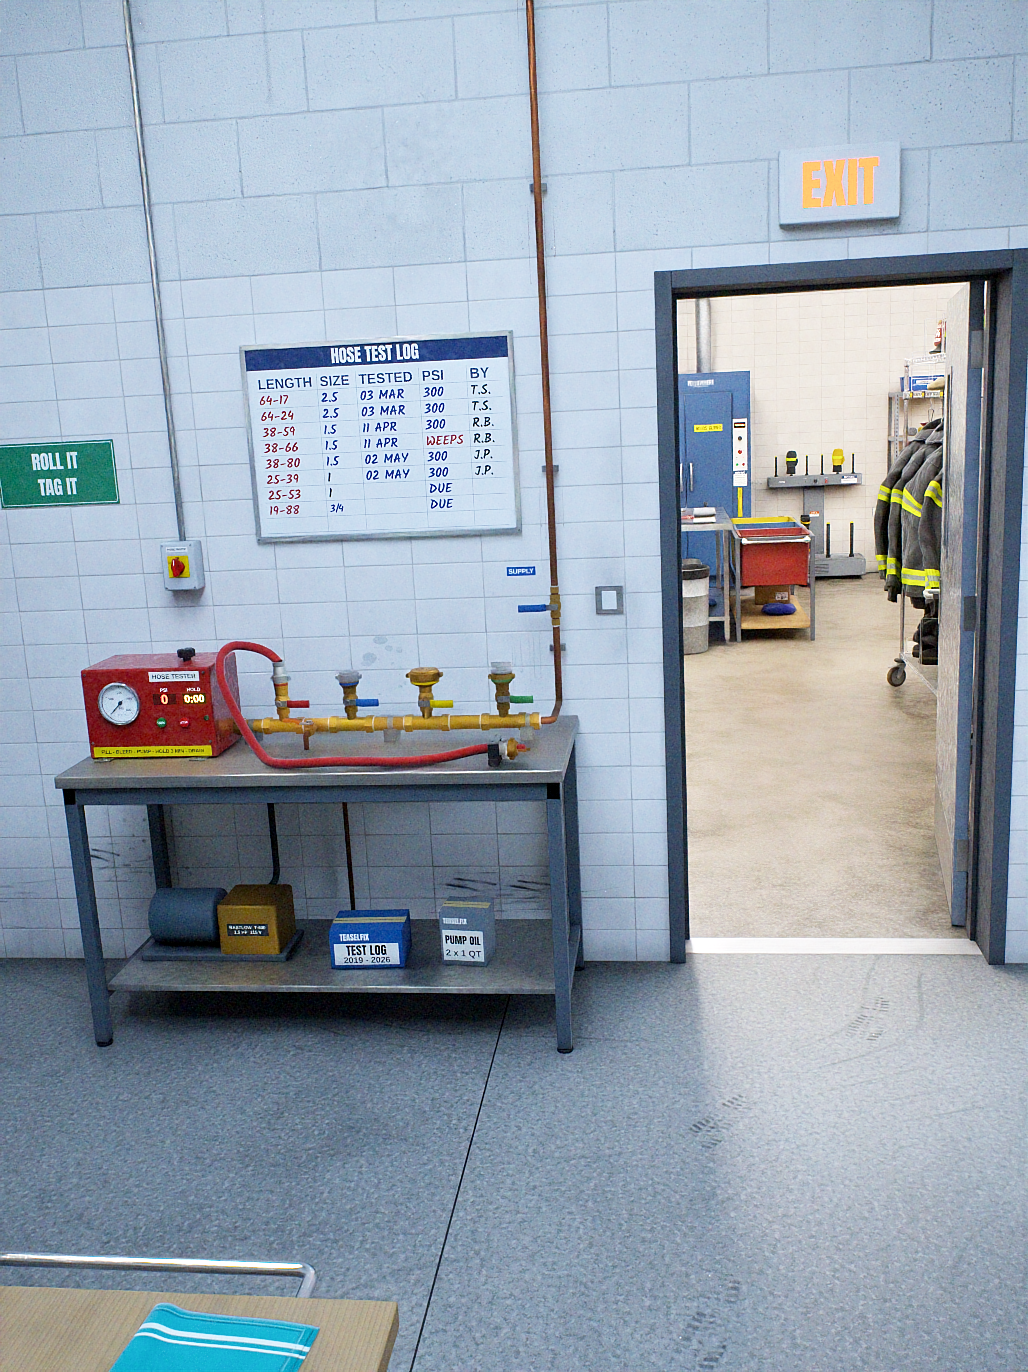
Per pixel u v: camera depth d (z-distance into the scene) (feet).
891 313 40.067
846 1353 7.761
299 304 12.290
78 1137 10.568
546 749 11.594
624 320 11.965
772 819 17.710
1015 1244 8.673
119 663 12.097
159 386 12.632
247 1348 4.421
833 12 11.181
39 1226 9.403
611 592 12.487
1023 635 12.172
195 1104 10.993
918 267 11.520
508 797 11.077
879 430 40.886
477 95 11.681
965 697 13.271
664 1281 8.479
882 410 40.739
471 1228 9.132
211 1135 10.499
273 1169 9.976
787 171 11.371
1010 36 11.060
